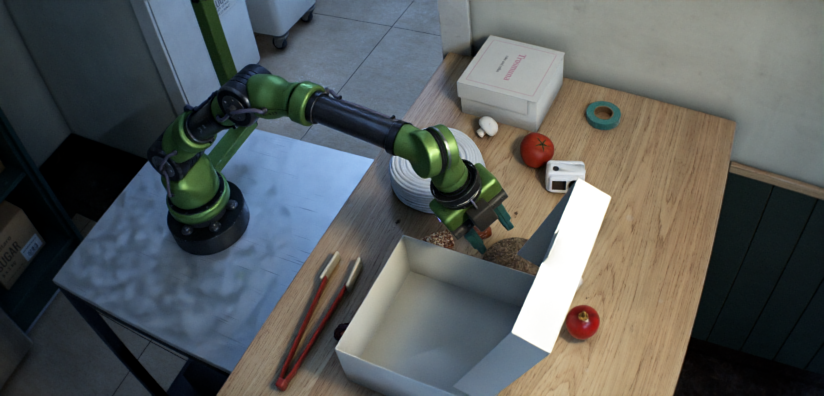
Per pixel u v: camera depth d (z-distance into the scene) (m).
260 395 1.035
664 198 1.201
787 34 1.122
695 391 1.871
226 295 1.293
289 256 1.339
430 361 1.042
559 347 1.035
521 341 0.703
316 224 1.386
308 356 1.074
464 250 1.178
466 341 1.058
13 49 2.445
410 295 1.126
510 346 0.722
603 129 1.328
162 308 1.286
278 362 1.071
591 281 1.106
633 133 1.315
